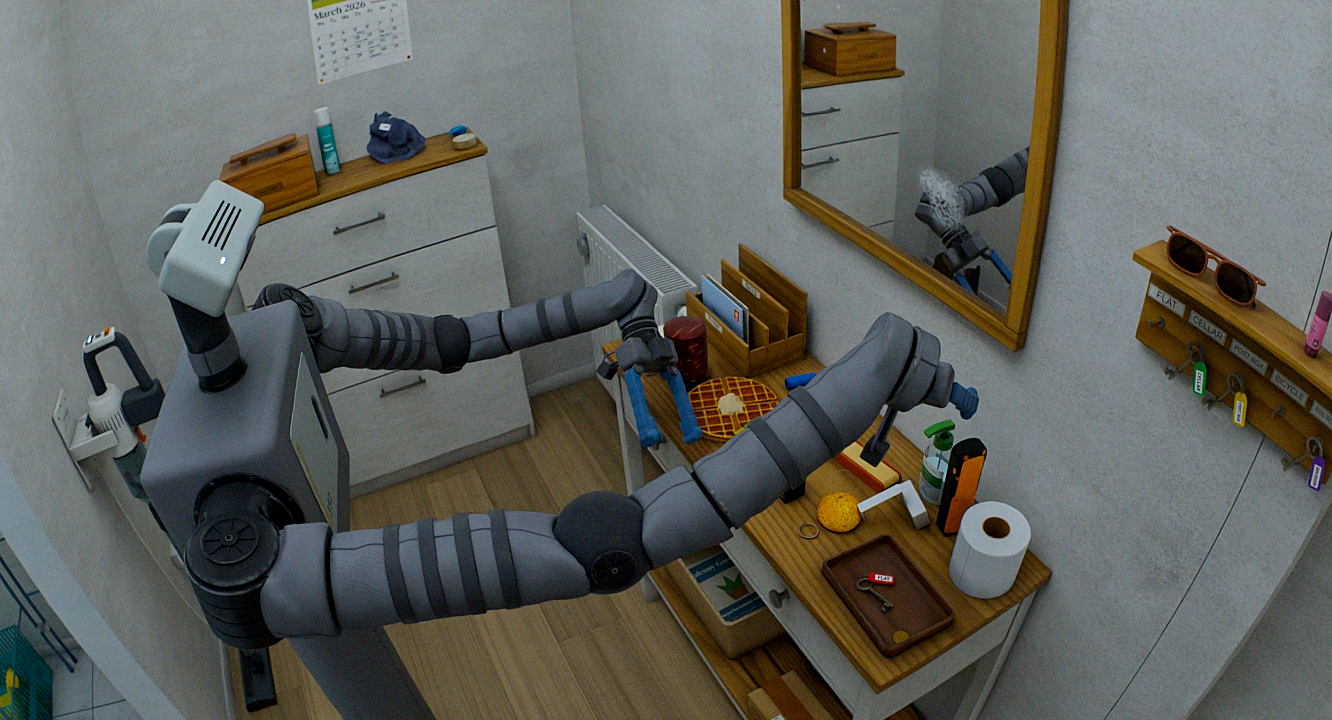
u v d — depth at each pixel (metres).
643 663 1.945
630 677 1.910
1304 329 0.594
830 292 1.469
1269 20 0.504
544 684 1.896
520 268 2.623
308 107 1.992
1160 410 0.827
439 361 1.293
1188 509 0.810
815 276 1.500
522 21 2.179
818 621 1.083
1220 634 0.776
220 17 1.699
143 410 1.338
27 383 1.092
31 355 1.137
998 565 1.017
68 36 1.424
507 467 2.591
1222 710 0.987
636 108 2.020
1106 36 0.723
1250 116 0.580
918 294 1.229
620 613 2.084
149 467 0.645
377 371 2.275
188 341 0.713
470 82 2.207
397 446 2.439
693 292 1.955
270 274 1.952
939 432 1.157
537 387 2.887
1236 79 0.578
